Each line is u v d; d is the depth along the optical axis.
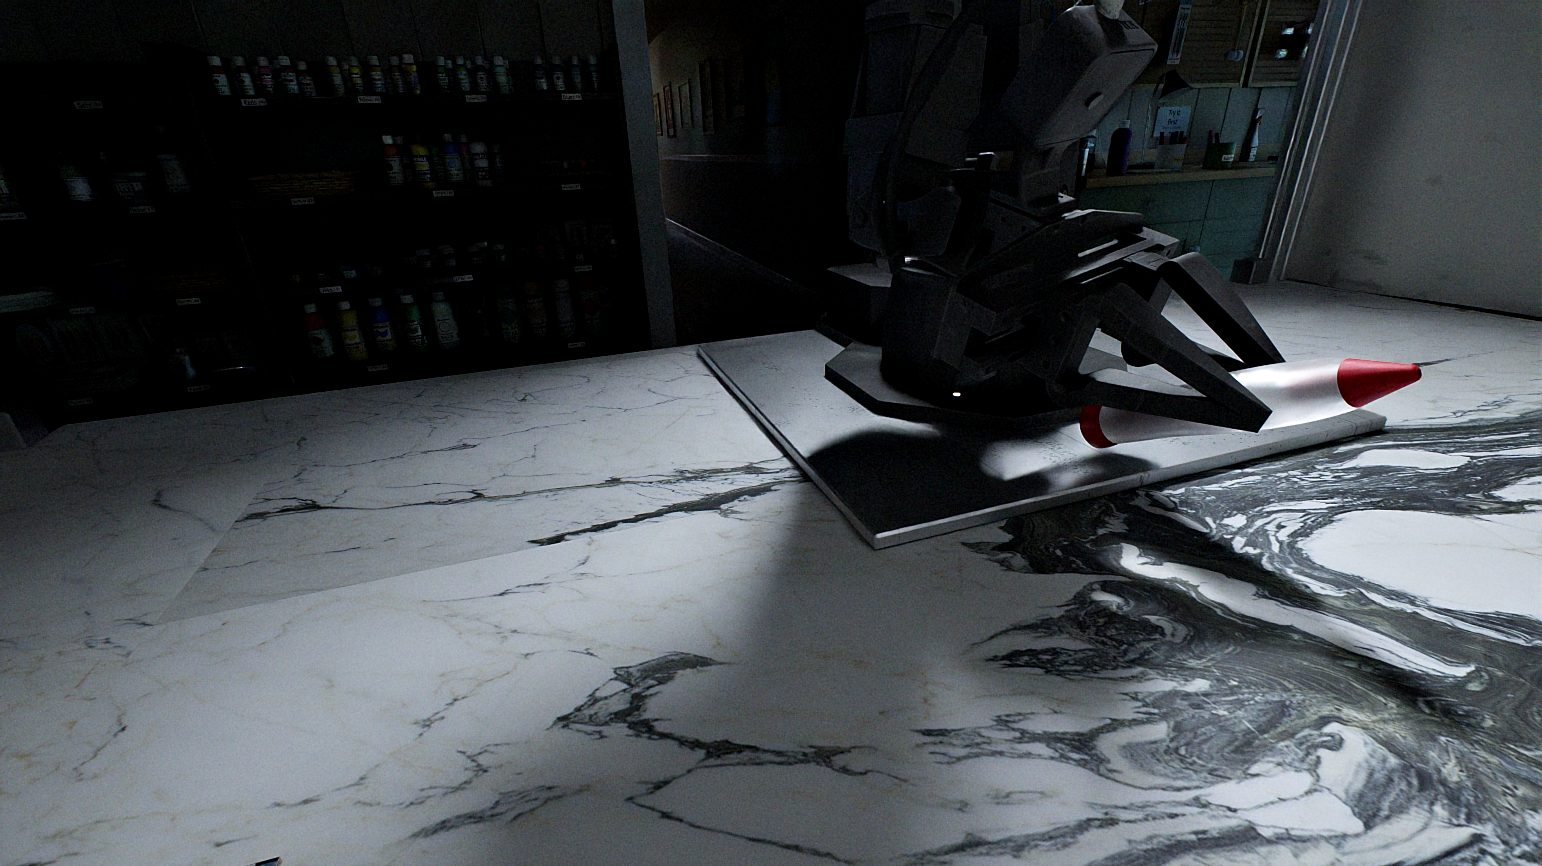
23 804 0.192
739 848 0.172
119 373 1.868
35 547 0.325
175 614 0.272
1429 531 0.293
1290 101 3.148
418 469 0.390
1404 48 0.647
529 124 2.193
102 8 1.807
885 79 0.347
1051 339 0.282
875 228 0.337
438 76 1.829
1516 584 0.258
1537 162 0.584
